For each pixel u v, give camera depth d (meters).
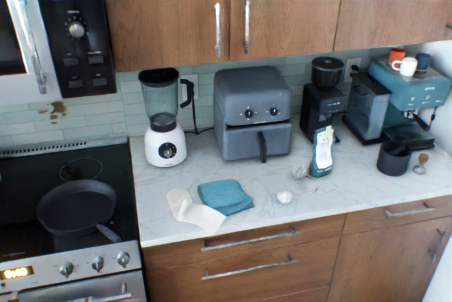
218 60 1.424
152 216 1.470
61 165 1.704
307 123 1.828
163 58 1.377
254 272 1.645
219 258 1.554
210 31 1.362
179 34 1.344
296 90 1.948
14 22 1.152
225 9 1.332
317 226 1.575
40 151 1.762
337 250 1.687
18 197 1.547
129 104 1.798
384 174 1.656
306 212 1.484
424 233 1.755
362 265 1.784
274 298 1.774
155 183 1.616
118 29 1.293
